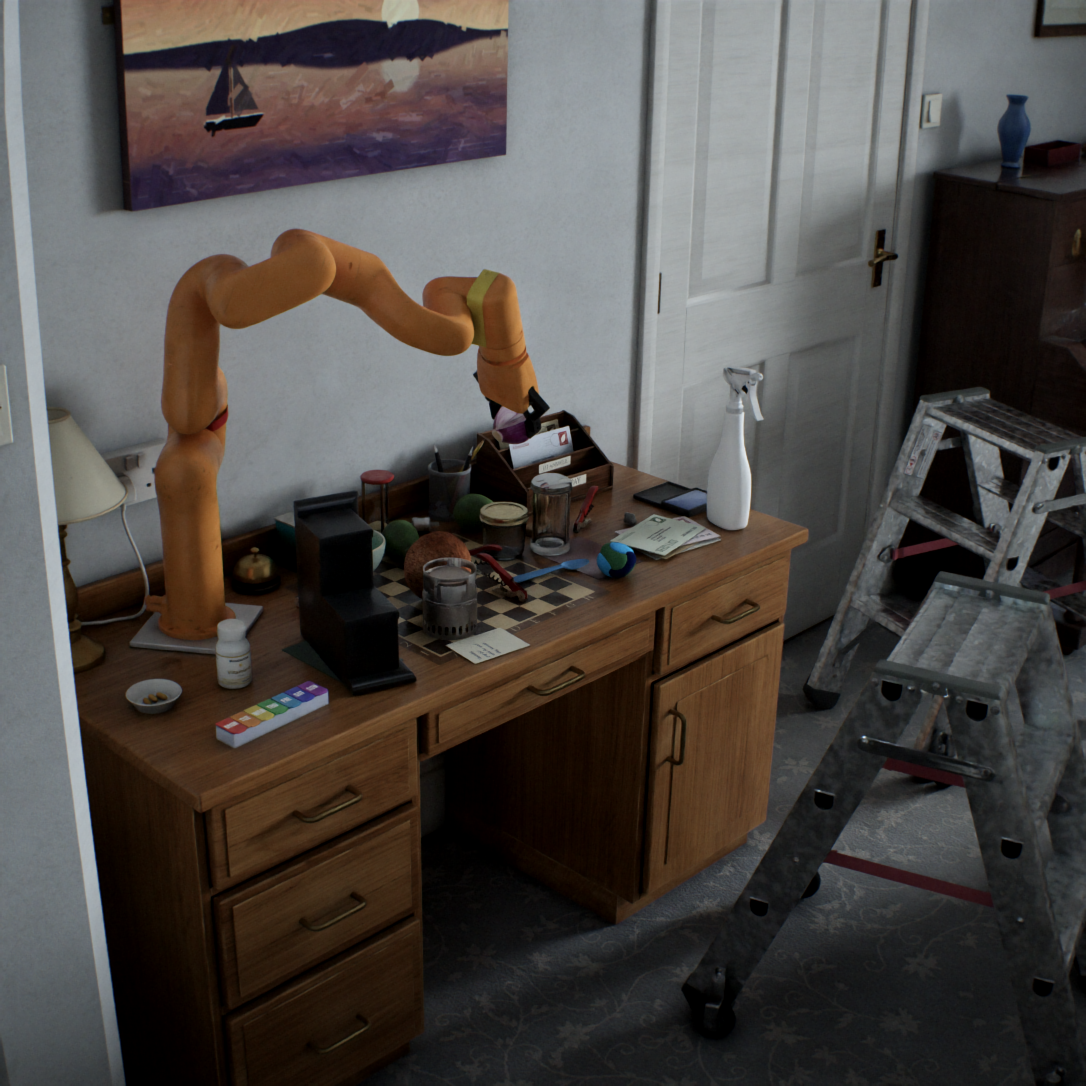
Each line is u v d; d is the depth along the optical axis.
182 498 2.443
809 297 3.890
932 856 3.337
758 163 3.595
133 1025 2.525
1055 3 4.375
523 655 2.534
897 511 3.797
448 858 3.303
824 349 4.024
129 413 2.565
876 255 4.050
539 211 3.119
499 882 3.228
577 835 3.109
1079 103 4.655
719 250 3.582
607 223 3.273
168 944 2.340
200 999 2.316
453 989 2.906
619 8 3.113
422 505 3.092
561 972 2.961
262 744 2.250
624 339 3.420
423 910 3.132
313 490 2.904
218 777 2.164
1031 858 2.432
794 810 2.601
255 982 2.320
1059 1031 2.512
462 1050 2.750
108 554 2.614
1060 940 2.487
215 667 2.464
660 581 2.805
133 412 2.570
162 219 2.502
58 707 1.784
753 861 3.314
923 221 4.179
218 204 2.571
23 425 1.649
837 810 2.564
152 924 2.361
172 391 2.392
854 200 3.922
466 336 2.461
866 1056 2.749
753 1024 2.829
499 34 2.872
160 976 2.394
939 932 3.088
